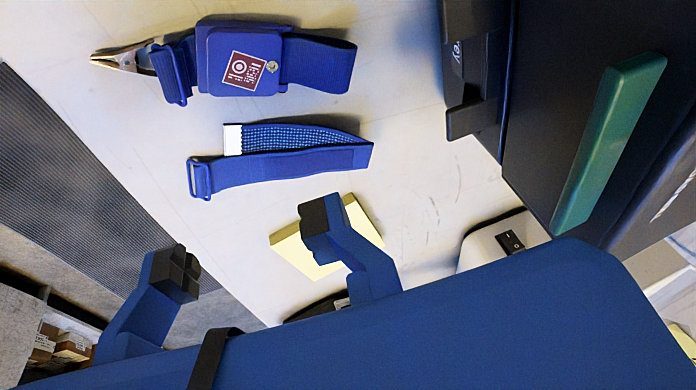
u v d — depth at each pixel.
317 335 0.073
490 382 0.058
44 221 1.005
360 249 0.095
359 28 0.172
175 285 0.110
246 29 0.143
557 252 0.071
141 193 0.201
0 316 0.984
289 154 0.208
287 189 0.240
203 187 0.206
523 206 0.372
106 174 0.972
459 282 0.074
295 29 0.162
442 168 0.277
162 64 0.138
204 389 0.066
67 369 1.386
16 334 1.011
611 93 0.069
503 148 0.166
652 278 0.284
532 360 0.058
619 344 0.055
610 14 0.075
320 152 0.209
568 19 0.089
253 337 0.077
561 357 0.057
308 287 0.346
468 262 0.361
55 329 1.257
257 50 0.148
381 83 0.202
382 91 0.206
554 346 0.059
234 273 0.291
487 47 0.126
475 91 0.166
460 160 0.277
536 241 0.334
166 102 0.166
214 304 1.700
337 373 0.066
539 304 0.065
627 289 0.061
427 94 0.218
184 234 0.238
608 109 0.072
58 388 0.078
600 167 0.090
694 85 0.063
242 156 0.202
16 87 0.714
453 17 0.112
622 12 0.072
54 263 1.155
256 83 0.159
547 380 0.055
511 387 0.056
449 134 0.155
